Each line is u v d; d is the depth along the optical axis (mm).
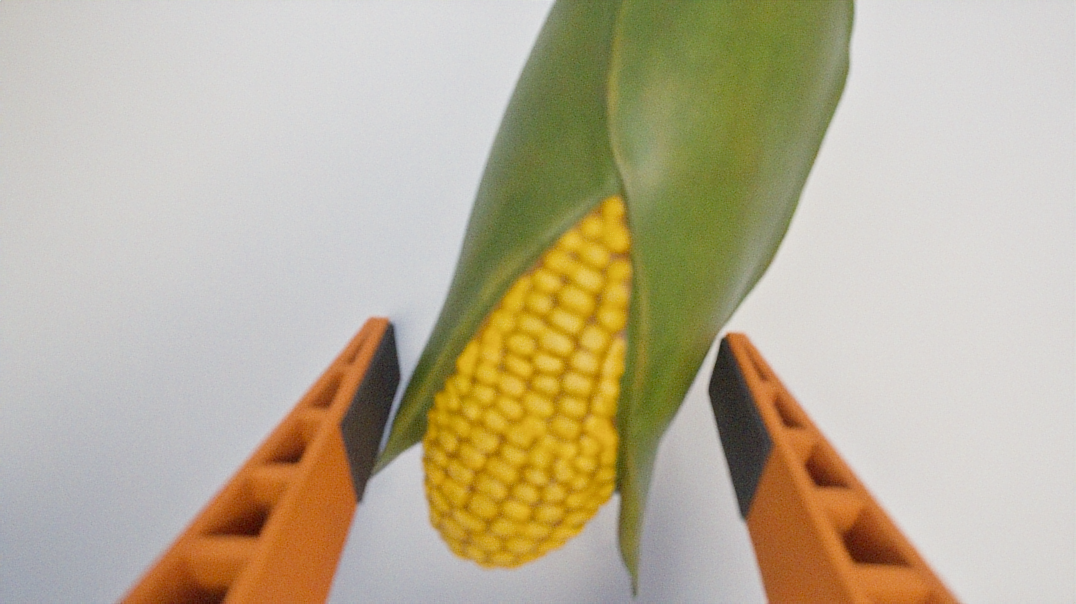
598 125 87
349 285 146
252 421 145
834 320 148
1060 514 148
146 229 145
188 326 145
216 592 71
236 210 145
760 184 92
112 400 145
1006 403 148
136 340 145
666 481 147
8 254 145
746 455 95
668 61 85
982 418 148
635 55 86
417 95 146
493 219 96
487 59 146
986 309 148
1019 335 148
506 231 94
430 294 146
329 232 146
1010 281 148
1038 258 148
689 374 97
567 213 88
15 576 145
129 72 145
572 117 90
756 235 97
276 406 146
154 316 145
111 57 145
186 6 145
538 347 91
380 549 146
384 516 146
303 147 146
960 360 148
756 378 99
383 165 146
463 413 97
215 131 145
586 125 89
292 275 146
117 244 145
